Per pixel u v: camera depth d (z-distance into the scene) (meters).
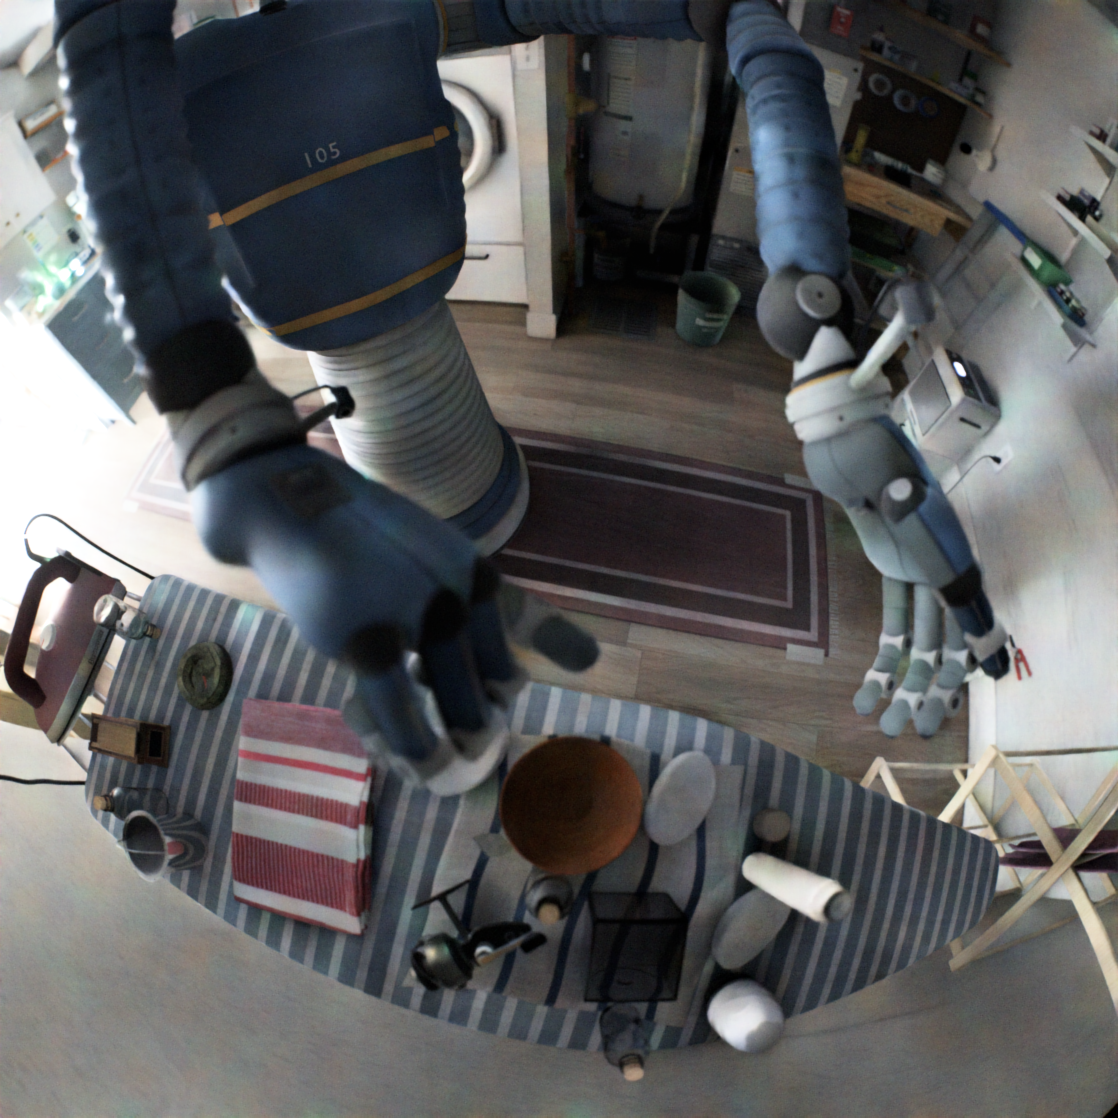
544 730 0.416
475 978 0.308
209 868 0.347
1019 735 0.848
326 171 0.473
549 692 0.433
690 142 1.291
